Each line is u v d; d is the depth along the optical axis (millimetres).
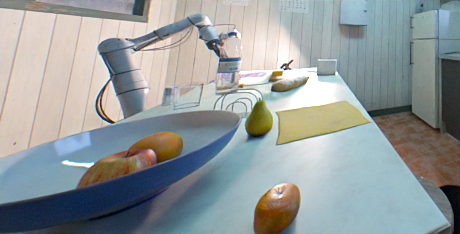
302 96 915
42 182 297
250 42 1973
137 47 953
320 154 453
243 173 384
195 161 312
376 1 2635
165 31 992
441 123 2054
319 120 643
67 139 340
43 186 294
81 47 1057
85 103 1094
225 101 822
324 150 470
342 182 365
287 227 275
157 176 273
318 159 434
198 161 318
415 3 2917
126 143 393
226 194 332
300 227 276
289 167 405
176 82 1710
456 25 2350
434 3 3079
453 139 1933
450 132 2005
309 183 361
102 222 278
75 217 232
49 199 215
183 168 299
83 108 1086
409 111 2689
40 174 302
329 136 539
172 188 343
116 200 249
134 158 303
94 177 275
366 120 649
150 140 358
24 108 860
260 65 1993
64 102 1000
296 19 2179
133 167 297
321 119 652
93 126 1142
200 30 1069
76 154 343
